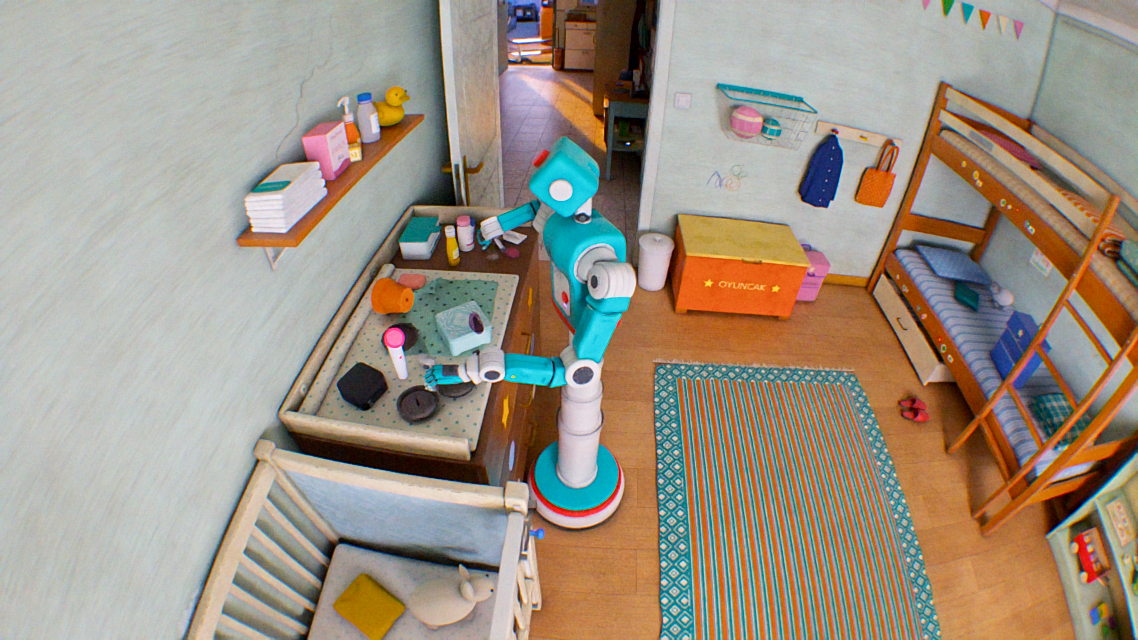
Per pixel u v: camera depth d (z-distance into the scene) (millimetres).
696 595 1523
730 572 1588
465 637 1009
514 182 4096
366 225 1453
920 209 2623
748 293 2648
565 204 958
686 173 2677
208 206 722
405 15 1463
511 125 5362
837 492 1839
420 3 1566
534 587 1272
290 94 927
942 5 1737
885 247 2808
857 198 2604
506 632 690
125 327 532
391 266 1523
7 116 232
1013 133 1509
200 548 671
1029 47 1698
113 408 498
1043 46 1651
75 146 377
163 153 575
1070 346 1761
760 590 1520
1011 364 1693
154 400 599
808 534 1691
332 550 1237
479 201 2213
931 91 2097
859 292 3030
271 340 980
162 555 559
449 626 1029
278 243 819
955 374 2020
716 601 1500
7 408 277
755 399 2272
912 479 1858
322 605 1018
